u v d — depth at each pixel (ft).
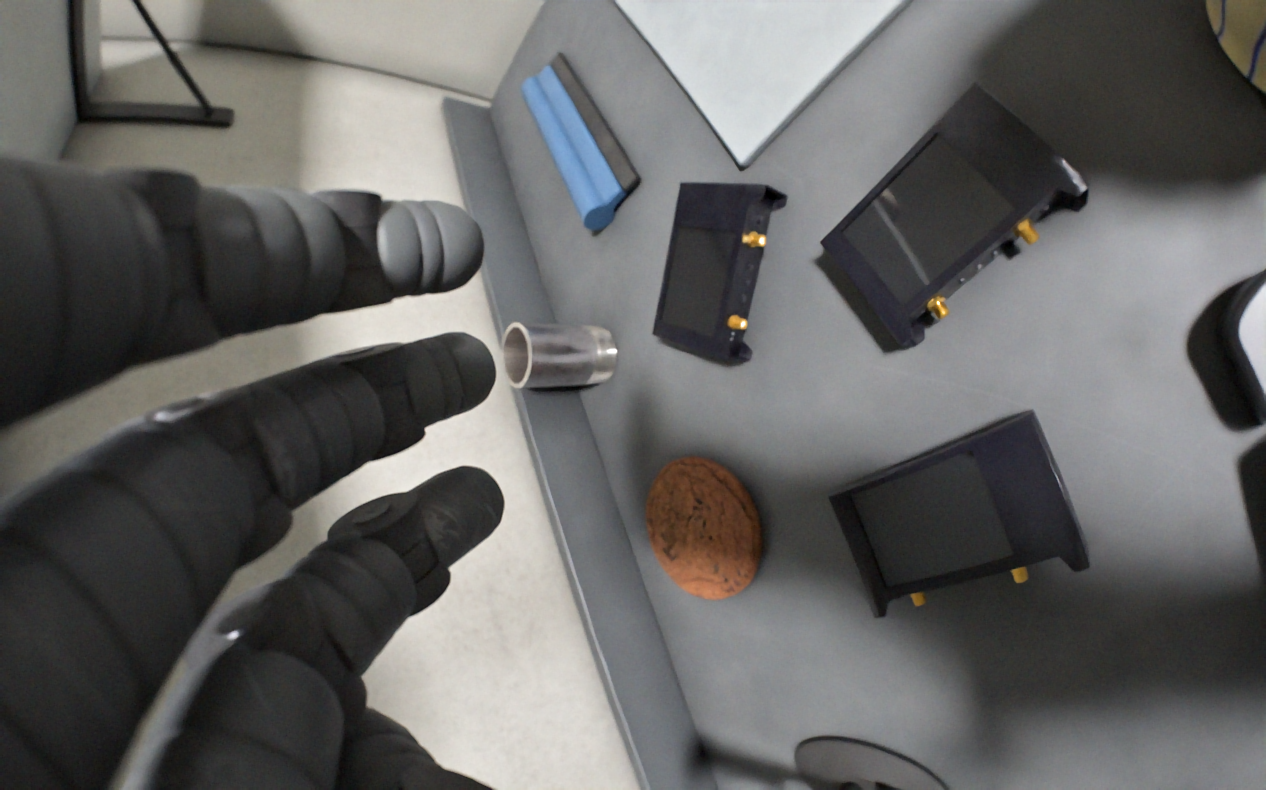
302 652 0.166
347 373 0.233
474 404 0.315
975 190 0.518
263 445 0.177
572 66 1.302
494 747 0.856
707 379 0.998
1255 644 0.269
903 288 0.610
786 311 0.841
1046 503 0.475
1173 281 0.382
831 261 0.765
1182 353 0.382
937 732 0.634
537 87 1.335
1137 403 0.433
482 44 1.609
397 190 1.366
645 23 1.016
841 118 0.717
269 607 0.177
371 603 0.212
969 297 0.600
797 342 0.829
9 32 0.315
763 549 0.911
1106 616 0.453
